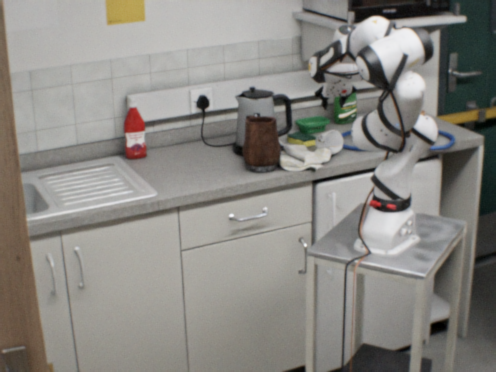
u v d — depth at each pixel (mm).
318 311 3144
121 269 2730
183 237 2795
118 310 2773
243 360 3071
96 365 2802
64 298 2671
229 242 2881
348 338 3256
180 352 2936
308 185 2951
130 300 2781
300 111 3412
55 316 2676
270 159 2873
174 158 3061
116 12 2960
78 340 2741
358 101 3523
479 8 3716
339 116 3390
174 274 2824
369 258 2445
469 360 3369
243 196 2847
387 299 3282
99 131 3070
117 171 2959
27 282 1509
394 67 2164
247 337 3045
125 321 2798
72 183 2857
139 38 3031
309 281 2540
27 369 1557
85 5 2903
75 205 2668
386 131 2365
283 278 3031
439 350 3454
